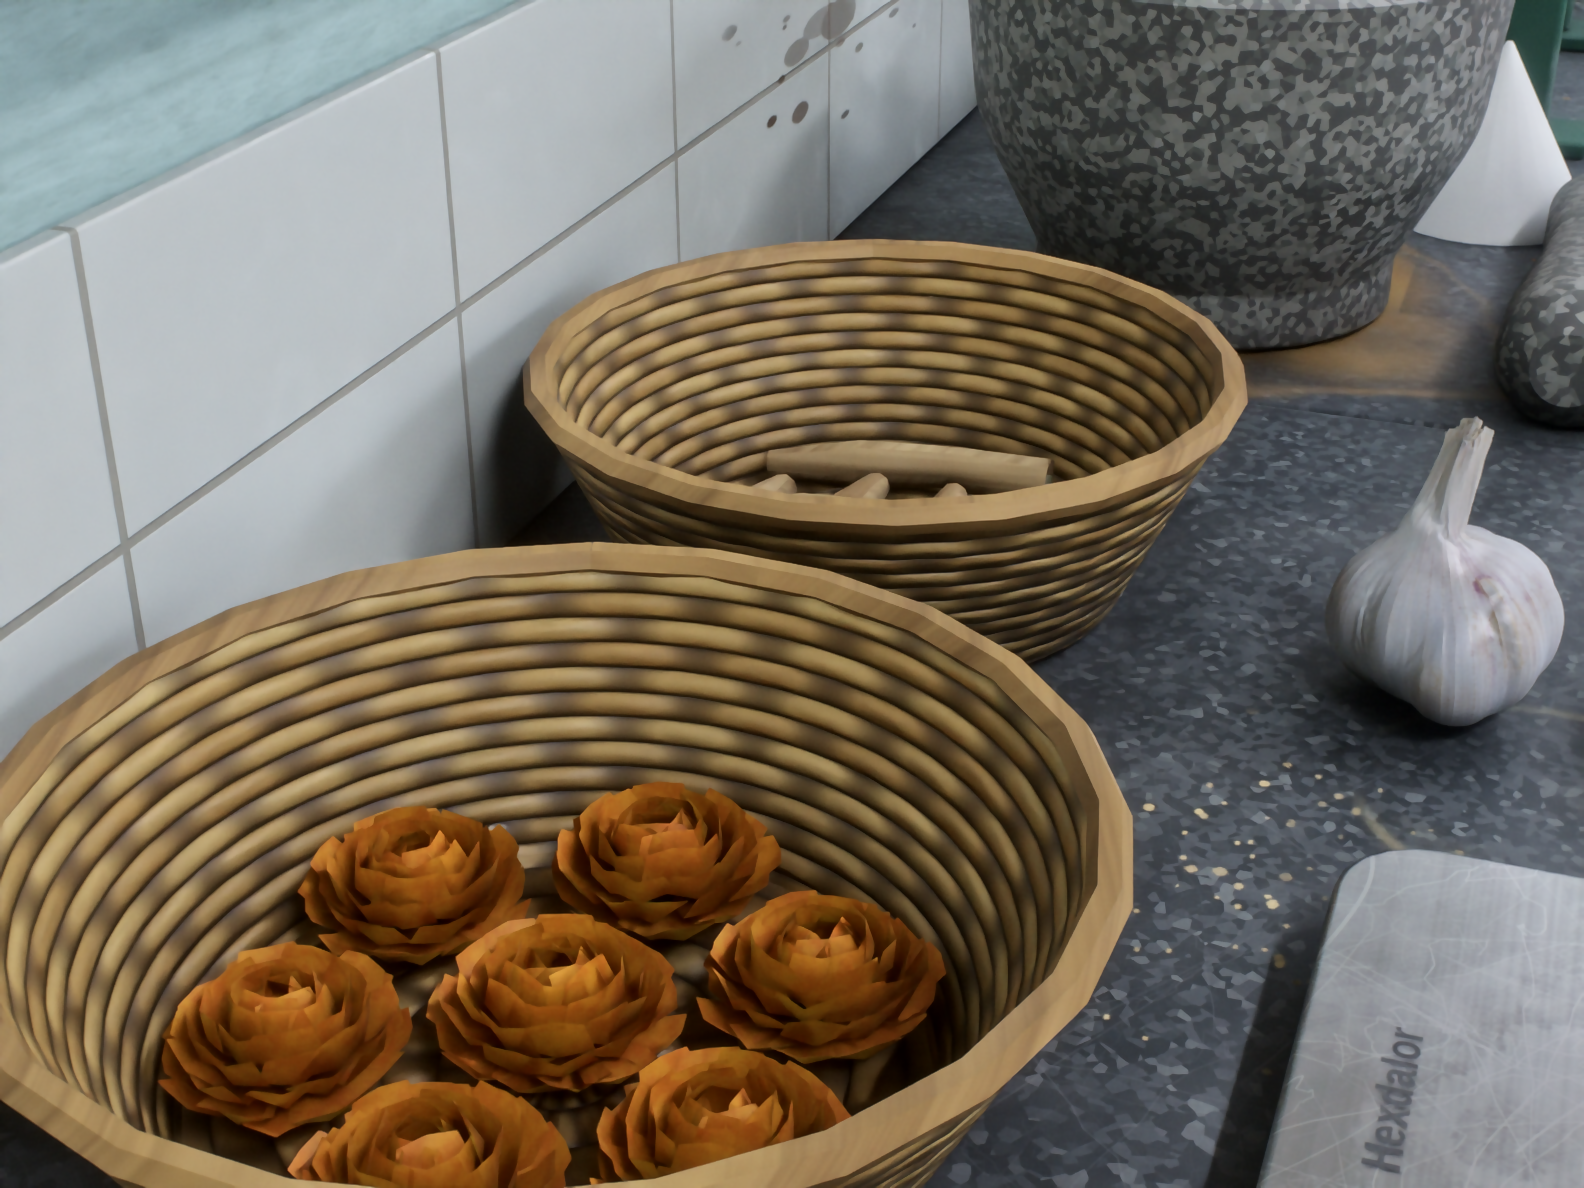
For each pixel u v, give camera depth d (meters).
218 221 0.479
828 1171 0.320
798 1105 0.397
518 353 0.629
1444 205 0.882
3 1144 0.420
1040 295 0.665
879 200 0.930
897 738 0.468
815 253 0.676
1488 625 0.526
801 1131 0.390
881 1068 0.430
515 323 0.624
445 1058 0.433
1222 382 0.579
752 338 0.673
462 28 0.578
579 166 0.647
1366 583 0.546
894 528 0.512
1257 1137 0.419
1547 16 0.959
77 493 0.448
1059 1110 0.426
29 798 0.416
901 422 0.682
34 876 0.410
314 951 0.424
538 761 0.495
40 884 0.410
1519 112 0.874
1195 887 0.491
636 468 0.533
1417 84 0.710
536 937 0.433
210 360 0.485
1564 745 0.543
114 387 0.454
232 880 0.458
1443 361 0.766
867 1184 0.339
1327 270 0.757
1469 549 0.537
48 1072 0.337
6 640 0.434
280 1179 0.316
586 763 0.496
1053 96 0.733
